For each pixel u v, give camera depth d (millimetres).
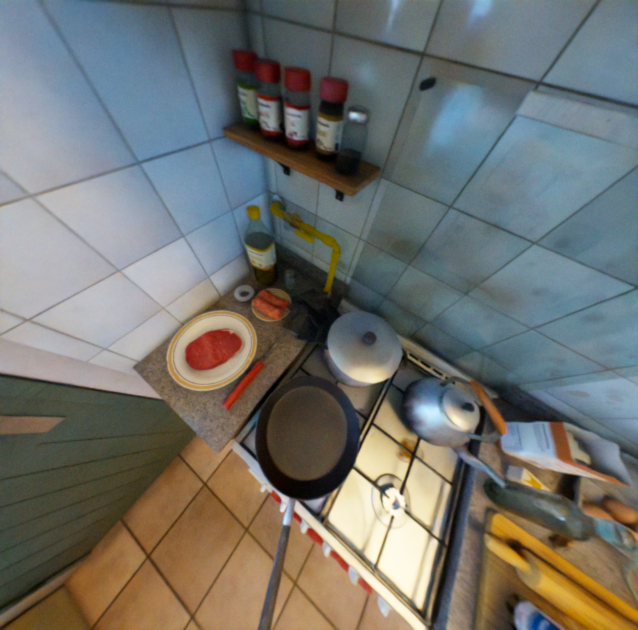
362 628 890
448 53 245
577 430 418
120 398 564
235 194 508
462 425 429
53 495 569
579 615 343
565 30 196
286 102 315
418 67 267
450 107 274
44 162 254
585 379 423
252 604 895
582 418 494
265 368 572
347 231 524
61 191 278
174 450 1073
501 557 383
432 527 459
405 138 324
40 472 494
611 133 199
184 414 494
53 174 265
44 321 340
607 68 197
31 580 695
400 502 460
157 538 969
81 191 293
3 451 403
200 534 990
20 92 218
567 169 252
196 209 447
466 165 304
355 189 319
